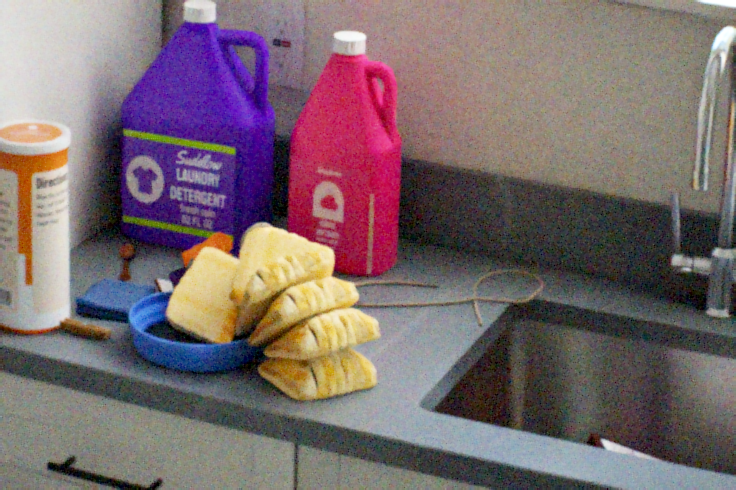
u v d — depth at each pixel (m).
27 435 2.611
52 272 2.597
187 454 2.518
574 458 2.359
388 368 2.571
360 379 2.500
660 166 2.854
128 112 2.902
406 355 2.611
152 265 2.851
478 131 2.944
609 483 2.303
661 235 2.851
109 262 2.853
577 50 2.864
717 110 2.807
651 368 2.783
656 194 2.865
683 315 2.780
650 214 2.850
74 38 2.837
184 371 2.528
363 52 2.834
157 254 2.891
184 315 2.605
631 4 2.791
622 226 2.869
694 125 2.823
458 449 2.367
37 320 2.600
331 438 2.416
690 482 2.313
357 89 2.822
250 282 2.500
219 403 2.463
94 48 2.894
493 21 2.901
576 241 2.900
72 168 2.877
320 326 2.466
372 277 2.855
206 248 2.676
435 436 2.396
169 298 2.669
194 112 2.864
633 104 2.850
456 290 2.826
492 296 2.812
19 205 2.563
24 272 2.583
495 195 2.931
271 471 2.478
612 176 2.883
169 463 2.538
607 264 2.889
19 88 2.714
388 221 2.856
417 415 2.447
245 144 2.859
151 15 3.045
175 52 2.888
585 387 2.824
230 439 2.490
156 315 2.655
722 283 2.764
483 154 2.949
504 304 2.787
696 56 2.802
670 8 2.771
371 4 2.965
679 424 2.783
